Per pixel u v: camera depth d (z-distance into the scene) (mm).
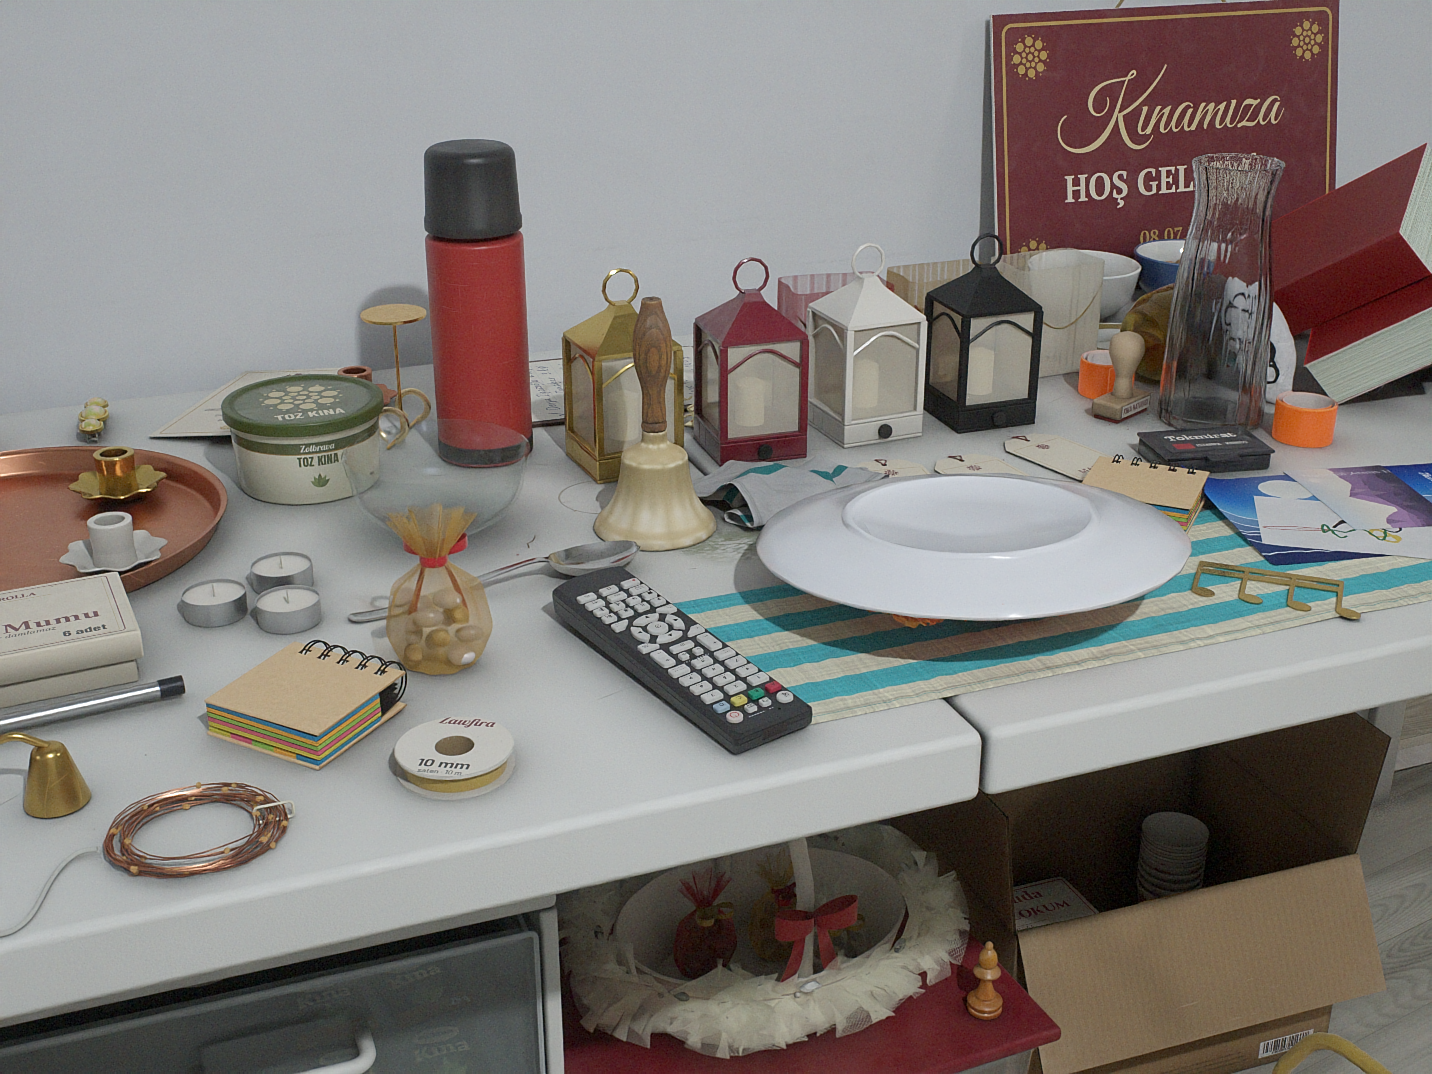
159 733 907
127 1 1327
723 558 1113
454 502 1200
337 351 1491
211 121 1382
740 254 1599
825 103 1575
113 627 949
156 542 1107
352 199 1447
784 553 1016
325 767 875
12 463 1240
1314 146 1748
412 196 1465
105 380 1427
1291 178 1745
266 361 1471
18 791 854
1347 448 1297
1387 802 2207
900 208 1644
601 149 1512
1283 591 1062
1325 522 1160
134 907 766
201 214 1406
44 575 1086
